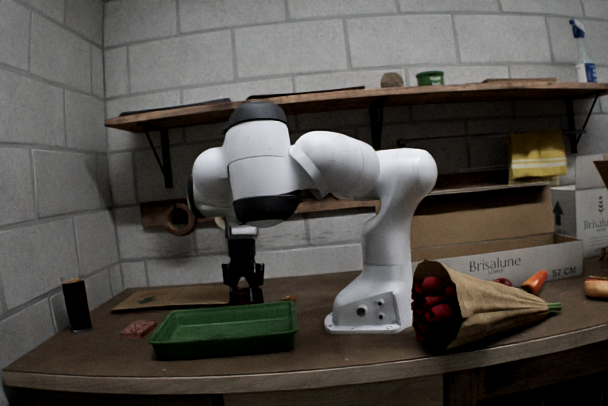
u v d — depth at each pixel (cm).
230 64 152.2
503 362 78.5
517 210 129.0
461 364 78.5
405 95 130.1
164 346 85.7
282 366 80.7
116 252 154.8
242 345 87.0
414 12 150.9
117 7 150.3
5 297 87.6
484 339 81.2
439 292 78.3
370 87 152.7
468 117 153.5
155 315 119.6
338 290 131.9
